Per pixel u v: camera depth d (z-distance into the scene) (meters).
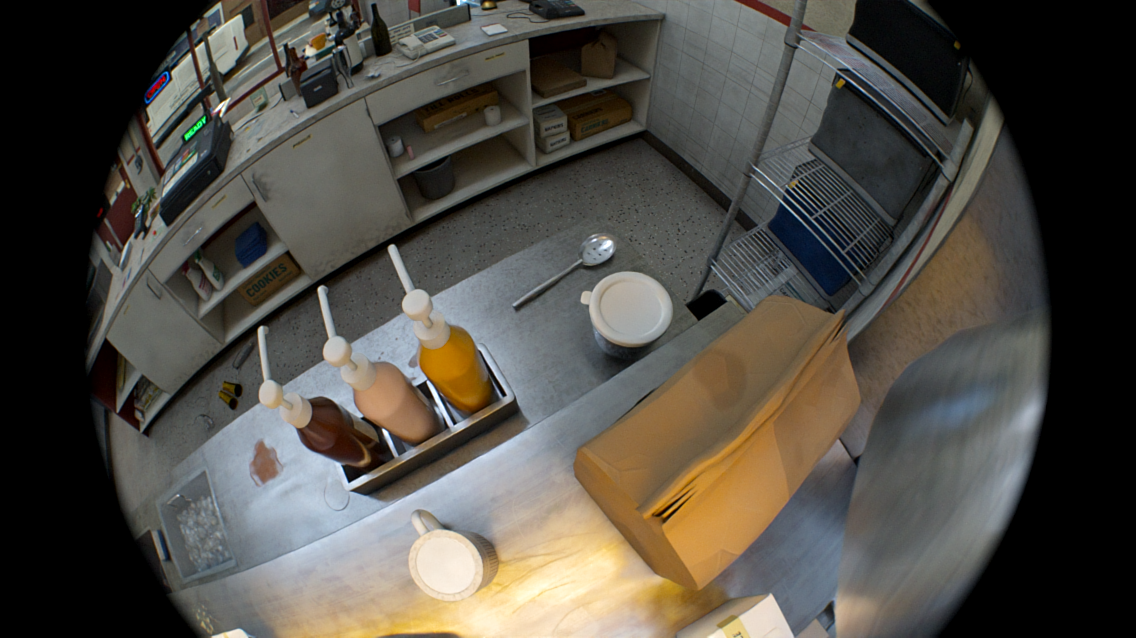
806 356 0.295
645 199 2.164
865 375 0.416
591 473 0.361
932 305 0.281
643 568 0.434
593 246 0.850
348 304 1.850
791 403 0.301
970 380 0.064
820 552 0.421
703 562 0.255
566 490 0.485
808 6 0.908
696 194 2.196
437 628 0.387
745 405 0.311
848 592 0.074
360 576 0.414
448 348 0.481
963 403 0.063
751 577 0.417
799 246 1.201
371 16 2.639
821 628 0.417
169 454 1.348
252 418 0.660
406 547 0.441
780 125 1.477
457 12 1.439
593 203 2.144
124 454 1.197
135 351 1.018
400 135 1.822
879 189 0.798
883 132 0.687
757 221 1.955
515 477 0.493
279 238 1.566
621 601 0.413
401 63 1.284
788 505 0.462
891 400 0.103
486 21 1.488
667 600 0.411
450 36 1.324
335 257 1.757
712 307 1.314
